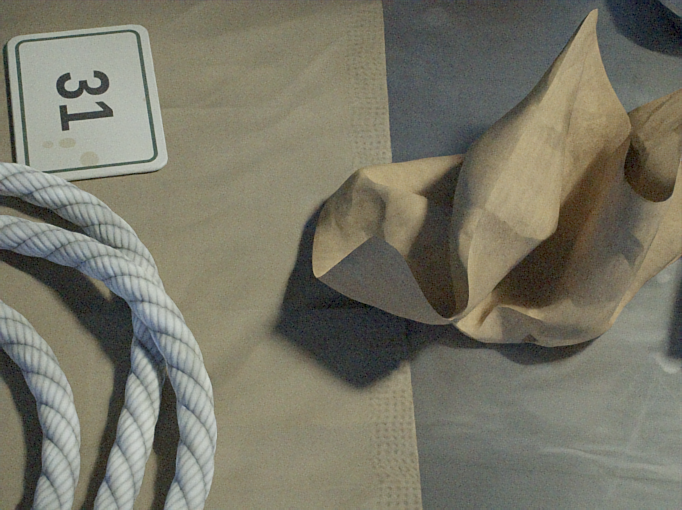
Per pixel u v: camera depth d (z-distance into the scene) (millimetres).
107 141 582
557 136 525
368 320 542
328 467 508
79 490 501
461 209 510
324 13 628
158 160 577
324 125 593
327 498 501
